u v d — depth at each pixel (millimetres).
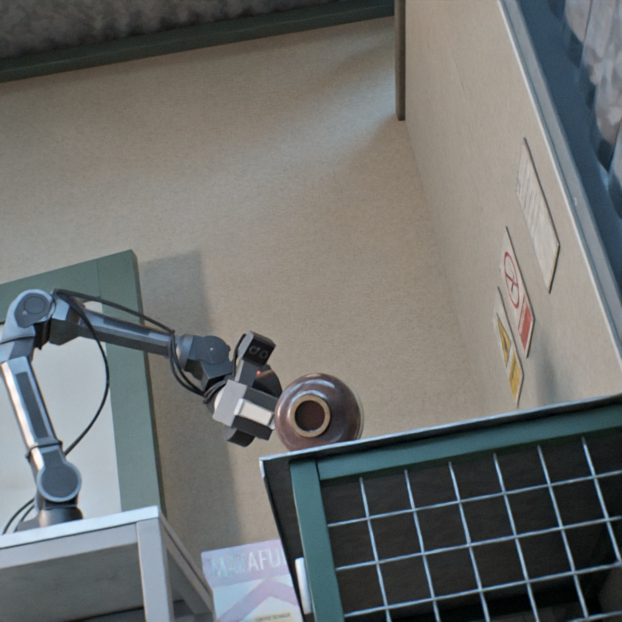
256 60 3485
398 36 3038
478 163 2365
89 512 2650
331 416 1577
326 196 3234
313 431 1578
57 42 3421
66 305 1805
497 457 1426
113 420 2728
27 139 3397
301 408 1592
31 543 1463
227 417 1716
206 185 3277
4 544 1460
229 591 2716
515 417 1329
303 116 3373
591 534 1762
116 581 1639
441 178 2876
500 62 2001
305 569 1288
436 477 1450
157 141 3363
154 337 1833
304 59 3476
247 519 2799
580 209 1298
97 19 3352
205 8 3390
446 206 2878
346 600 1848
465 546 1277
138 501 2621
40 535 1461
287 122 3366
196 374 1859
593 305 1689
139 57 3436
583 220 1294
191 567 1639
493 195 2272
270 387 1826
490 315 2542
